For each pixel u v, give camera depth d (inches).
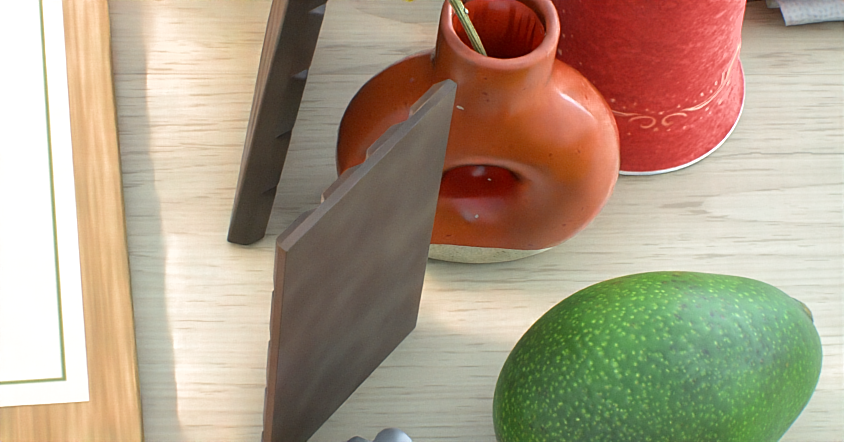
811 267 29.08
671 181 29.64
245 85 29.92
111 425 26.73
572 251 28.90
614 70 28.49
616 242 29.04
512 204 27.85
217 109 29.67
